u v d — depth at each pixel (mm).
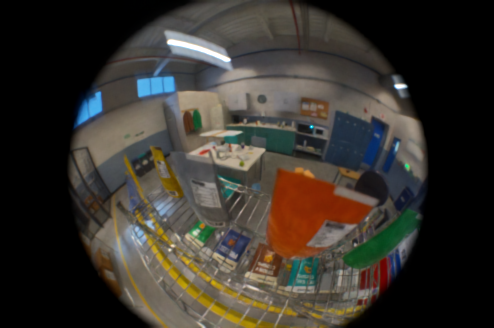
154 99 2338
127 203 1488
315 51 1265
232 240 413
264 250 374
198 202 159
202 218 187
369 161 2305
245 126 3429
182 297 466
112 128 1232
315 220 84
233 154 1724
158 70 1567
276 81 2541
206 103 3359
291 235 106
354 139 1999
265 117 3474
